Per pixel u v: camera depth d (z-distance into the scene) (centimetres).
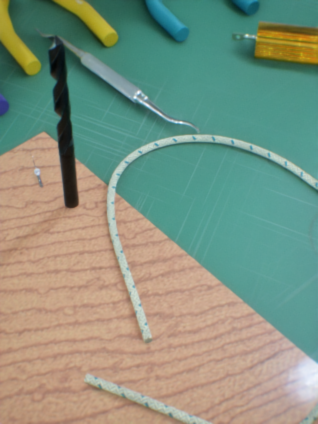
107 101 64.1
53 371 48.3
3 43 67.6
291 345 49.4
